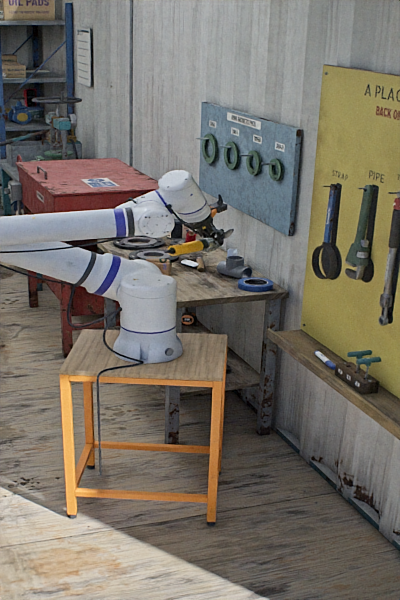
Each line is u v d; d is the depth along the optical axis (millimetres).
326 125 2724
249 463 3237
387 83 2385
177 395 3230
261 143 3168
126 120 4700
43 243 2682
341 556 2694
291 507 2958
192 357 2725
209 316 4055
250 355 3612
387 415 2467
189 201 2694
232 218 3599
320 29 2755
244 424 3534
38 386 3836
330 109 2686
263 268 3412
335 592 2524
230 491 3049
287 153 2994
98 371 2609
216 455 2713
